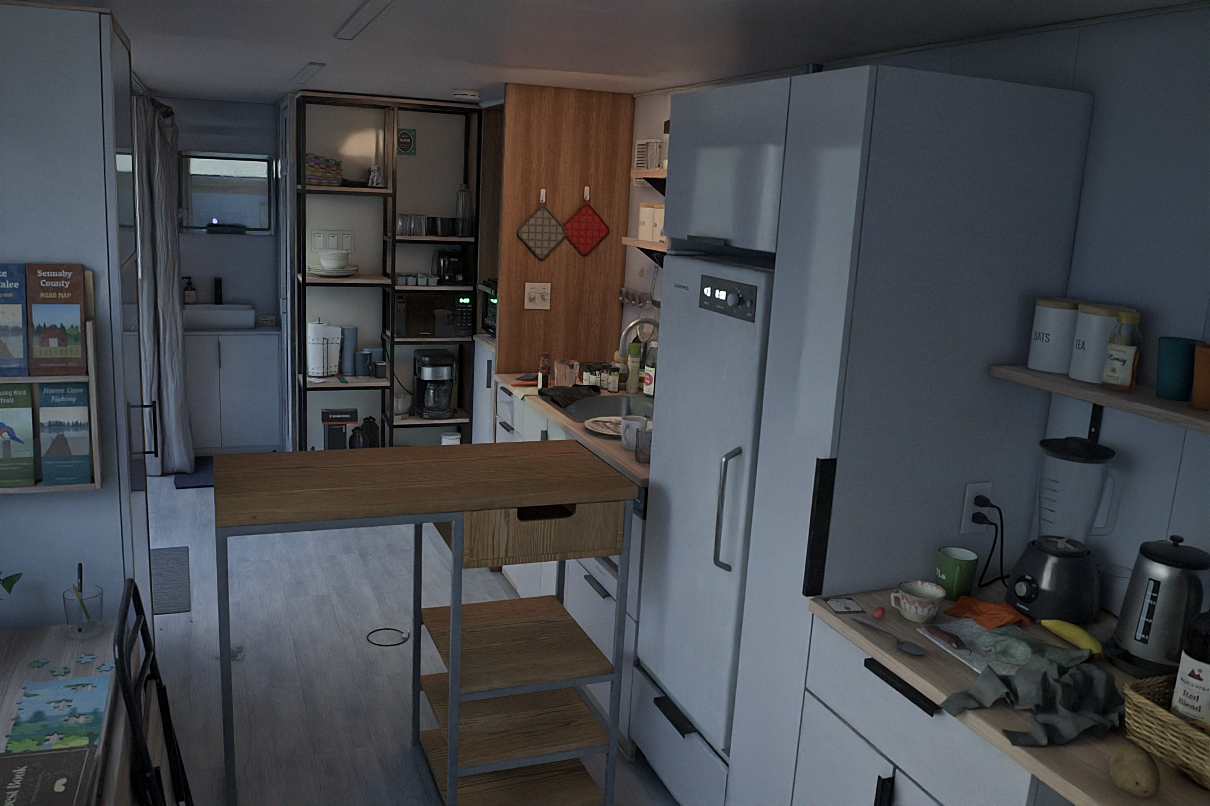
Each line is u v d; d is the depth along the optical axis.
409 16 2.544
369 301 5.480
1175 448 1.899
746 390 2.290
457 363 5.741
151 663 2.192
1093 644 1.824
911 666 1.772
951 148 1.945
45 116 1.945
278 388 6.125
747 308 2.271
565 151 4.217
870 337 1.971
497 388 4.321
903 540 2.118
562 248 4.307
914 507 2.109
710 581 2.483
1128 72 1.970
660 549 2.758
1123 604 1.818
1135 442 1.985
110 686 1.884
